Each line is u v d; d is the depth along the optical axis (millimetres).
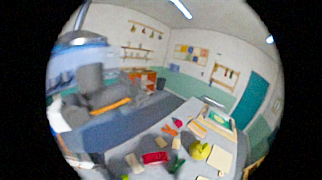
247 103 1313
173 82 3042
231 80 1585
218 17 773
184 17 1348
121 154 277
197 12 938
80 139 514
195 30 1864
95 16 492
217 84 1924
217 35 1463
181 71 2687
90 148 529
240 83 1389
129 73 1649
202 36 1799
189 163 299
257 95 1005
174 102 2568
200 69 2197
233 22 614
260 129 609
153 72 2189
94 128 912
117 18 960
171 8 1028
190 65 2396
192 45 2135
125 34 1412
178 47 2485
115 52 1483
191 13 1060
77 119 65
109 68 1556
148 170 236
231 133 491
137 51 1980
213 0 355
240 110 1505
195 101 1088
